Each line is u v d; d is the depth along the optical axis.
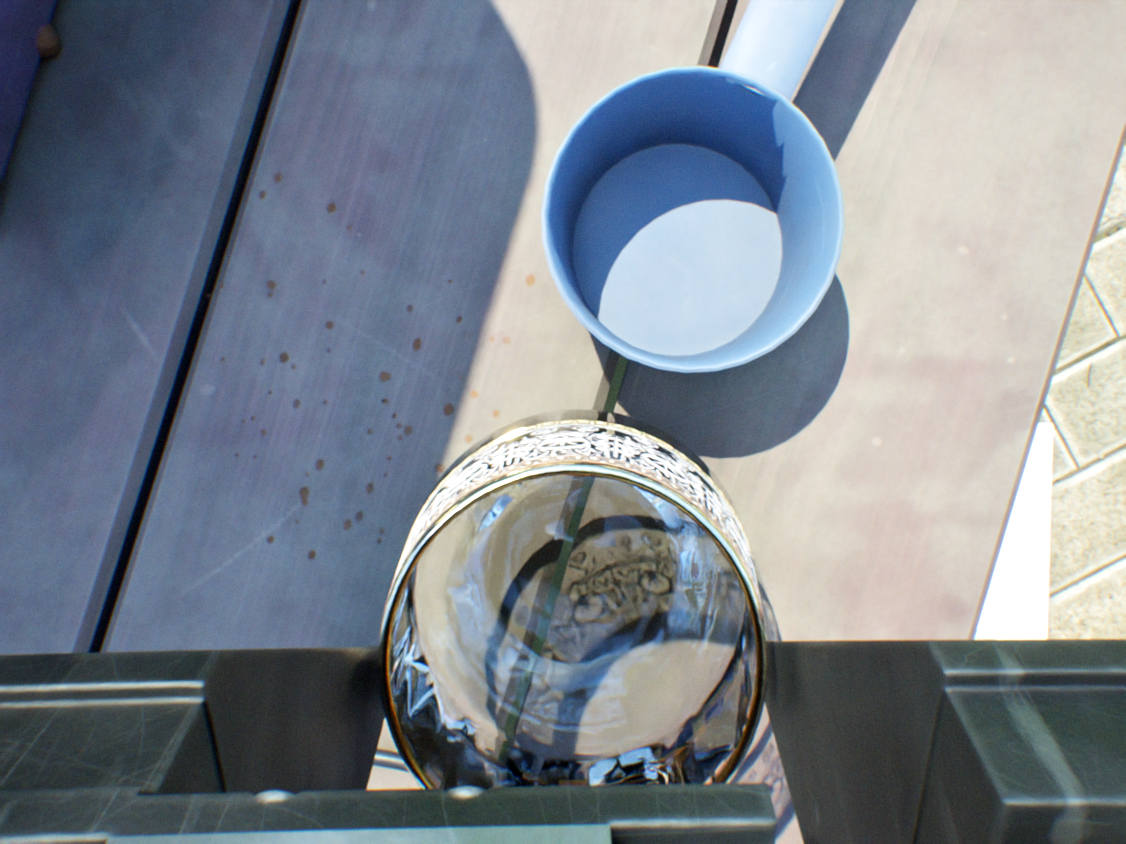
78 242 0.264
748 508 0.262
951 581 0.262
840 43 0.263
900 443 0.262
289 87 0.264
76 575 0.263
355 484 0.263
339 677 0.148
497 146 0.263
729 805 0.079
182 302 0.263
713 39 0.266
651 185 0.260
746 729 0.161
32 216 0.264
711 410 0.262
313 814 0.078
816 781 0.147
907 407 0.262
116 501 0.263
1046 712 0.094
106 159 0.264
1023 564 0.986
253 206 0.264
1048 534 0.986
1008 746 0.090
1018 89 0.263
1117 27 0.263
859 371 0.262
